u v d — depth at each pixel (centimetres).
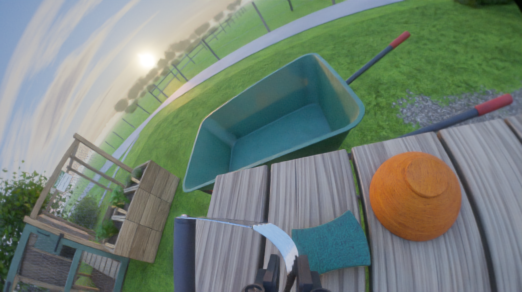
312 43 192.7
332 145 49.0
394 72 94.6
